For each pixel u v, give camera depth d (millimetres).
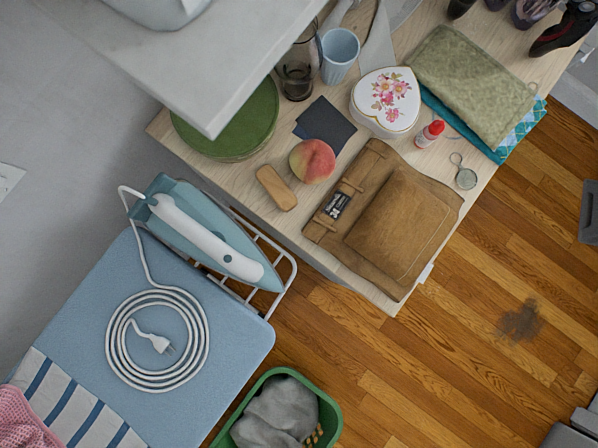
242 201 644
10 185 463
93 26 208
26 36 363
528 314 1545
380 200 613
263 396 1341
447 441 1481
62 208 597
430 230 598
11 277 595
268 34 212
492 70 661
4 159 436
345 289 1529
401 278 600
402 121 623
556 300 1557
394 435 1476
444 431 1485
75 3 209
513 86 659
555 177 1613
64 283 765
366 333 1514
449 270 1553
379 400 1488
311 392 1407
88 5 209
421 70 652
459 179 659
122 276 624
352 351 1504
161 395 607
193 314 622
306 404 1371
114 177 672
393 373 1501
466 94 653
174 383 610
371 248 595
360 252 610
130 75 210
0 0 321
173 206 520
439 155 666
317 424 1361
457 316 1535
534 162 1616
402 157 663
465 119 640
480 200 1589
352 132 660
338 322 1514
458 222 655
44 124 455
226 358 617
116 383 606
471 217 1580
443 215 603
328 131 658
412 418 1486
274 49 212
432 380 1504
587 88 1513
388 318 1523
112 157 627
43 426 590
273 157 654
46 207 560
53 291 746
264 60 211
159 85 206
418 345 1516
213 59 209
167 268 628
